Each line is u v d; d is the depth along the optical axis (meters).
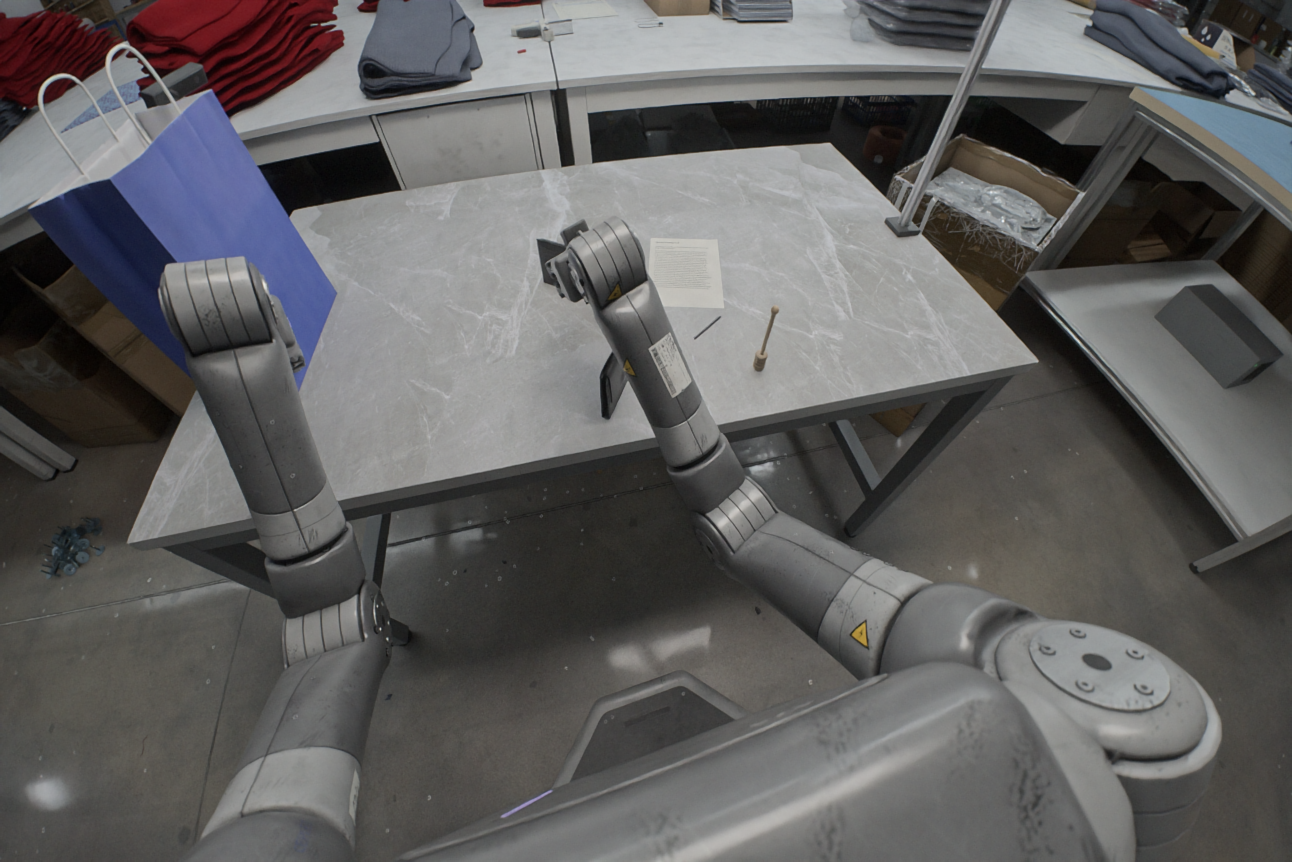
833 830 0.111
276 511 0.336
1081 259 2.015
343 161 2.473
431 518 1.314
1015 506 1.340
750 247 0.834
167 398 1.214
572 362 0.658
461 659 1.093
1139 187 1.691
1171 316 1.485
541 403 0.613
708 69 0.983
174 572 1.197
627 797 0.131
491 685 1.061
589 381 0.636
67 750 0.906
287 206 1.603
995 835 0.108
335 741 0.268
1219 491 1.107
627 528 1.300
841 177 1.011
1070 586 1.191
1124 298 1.611
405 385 0.632
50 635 1.065
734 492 0.459
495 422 0.594
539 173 1.010
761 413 0.604
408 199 0.950
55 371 1.136
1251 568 1.197
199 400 0.618
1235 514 1.068
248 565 0.635
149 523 0.502
